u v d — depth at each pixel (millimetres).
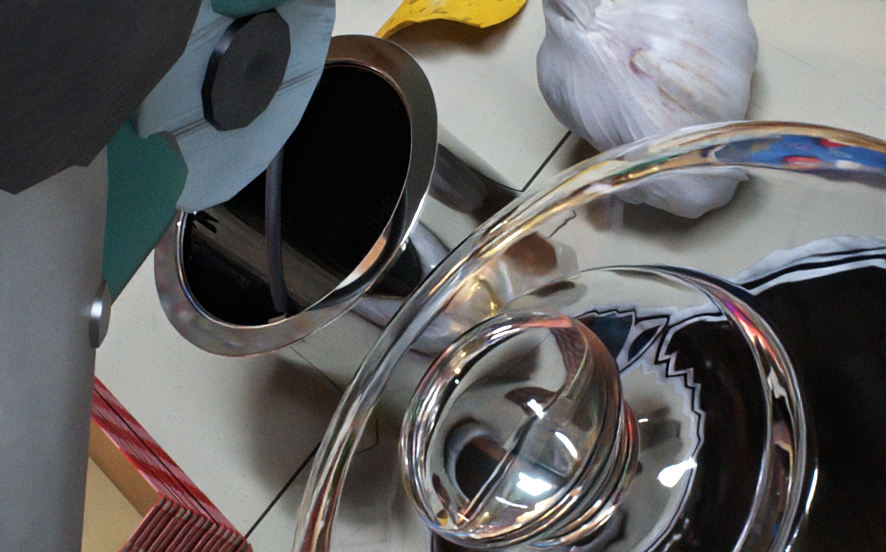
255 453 529
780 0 488
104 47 50
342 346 451
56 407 57
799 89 472
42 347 56
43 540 59
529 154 517
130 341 583
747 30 456
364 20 584
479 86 540
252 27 101
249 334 444
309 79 109
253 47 102
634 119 452
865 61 463
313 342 450
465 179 457
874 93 458
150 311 583
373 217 521
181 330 459
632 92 451
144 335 580
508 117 528
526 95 528
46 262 55
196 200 104
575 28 455
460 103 542
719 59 450
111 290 100
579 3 453
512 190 481
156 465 454
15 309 54
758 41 486
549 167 510
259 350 440
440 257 448
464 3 545
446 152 455
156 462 458
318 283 516
